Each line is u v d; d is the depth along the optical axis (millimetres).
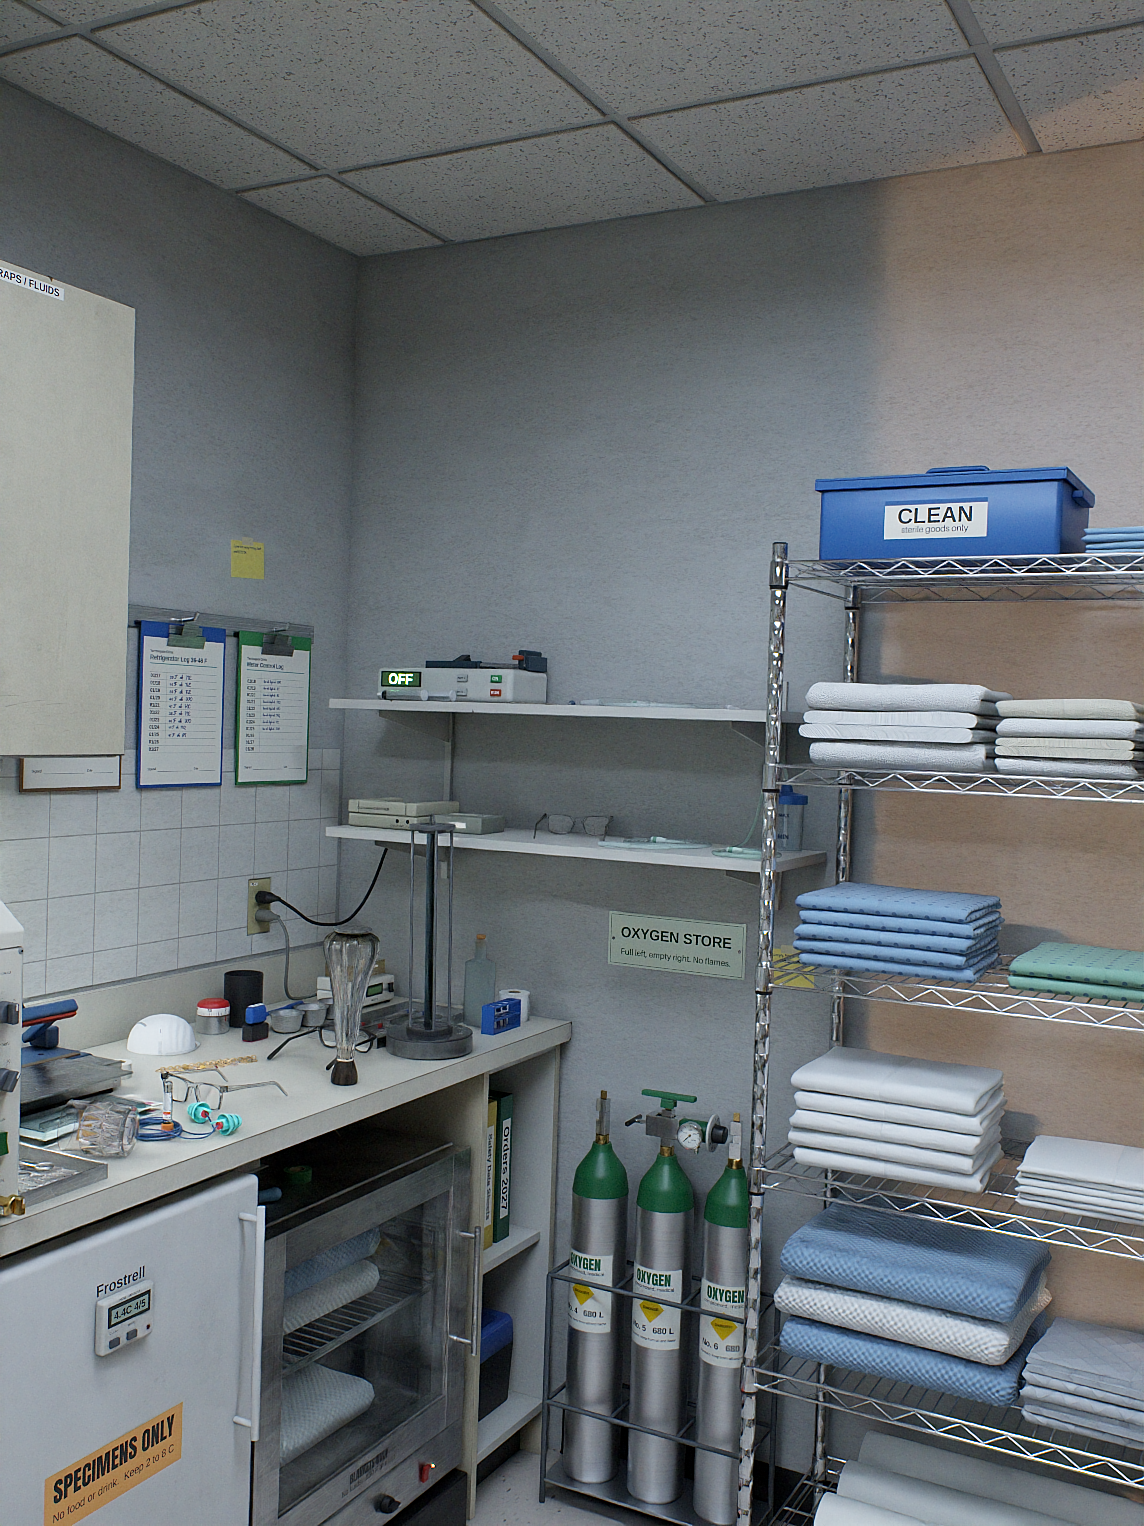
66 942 2554
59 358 2085
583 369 2954
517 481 3031
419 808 2866
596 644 2945
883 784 2665
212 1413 2045
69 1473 1812
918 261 2627
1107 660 2478
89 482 2144
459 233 3014
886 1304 2280
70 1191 1823
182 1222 1975
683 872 2857
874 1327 2279
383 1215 2451
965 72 2203
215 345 2831
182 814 2798
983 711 2233
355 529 3230
